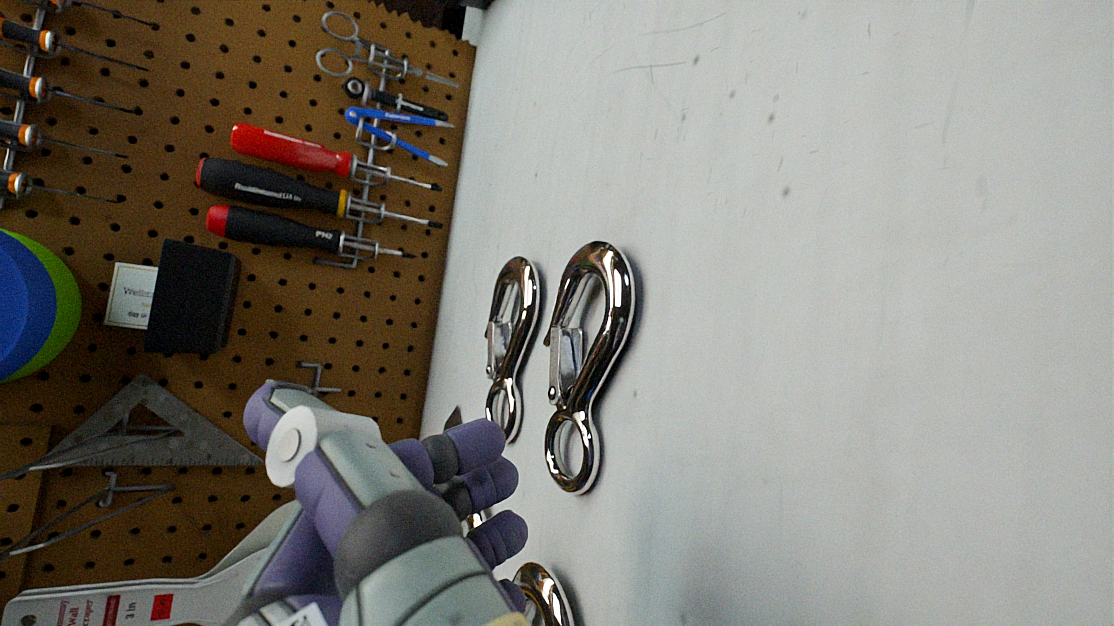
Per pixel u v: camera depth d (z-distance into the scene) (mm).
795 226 153
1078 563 89
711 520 165
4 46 385
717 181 186
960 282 112
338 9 503
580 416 230
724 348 171
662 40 233
